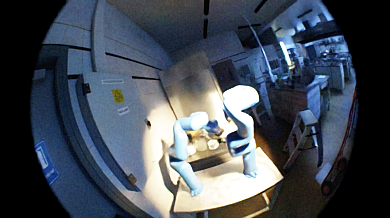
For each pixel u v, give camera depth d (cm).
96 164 29.4
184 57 354.7
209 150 98.9
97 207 16.3
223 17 211.9
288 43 510.8
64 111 19.4
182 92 156.3
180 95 157.5
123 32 87.4
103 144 32.6
